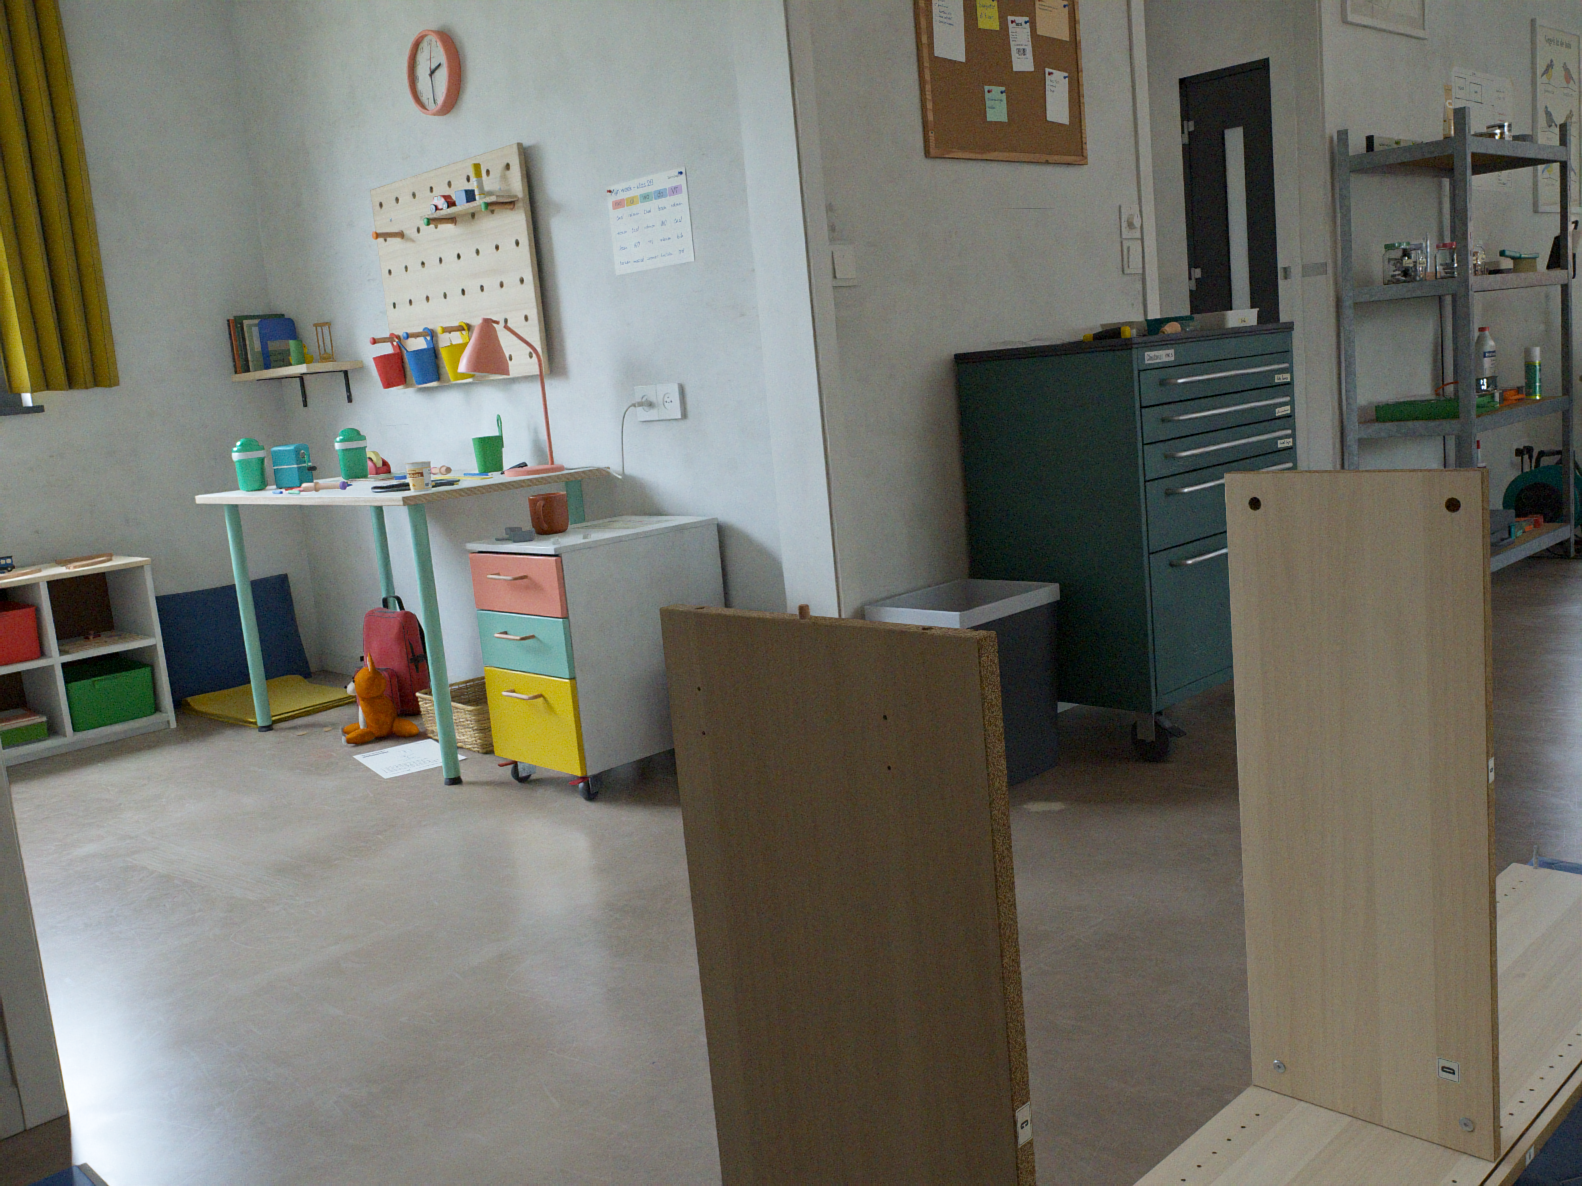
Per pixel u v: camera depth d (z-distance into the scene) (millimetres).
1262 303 6995
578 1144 1711
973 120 3147
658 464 3452
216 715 4335
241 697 4534
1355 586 1461
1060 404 2953
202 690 4585
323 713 4272
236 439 4749
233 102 4690
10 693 4270
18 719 4016
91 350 4361
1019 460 3053
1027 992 1999
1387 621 1443
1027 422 3021
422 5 3837
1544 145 4502
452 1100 1847
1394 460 4804
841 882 913
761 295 2929
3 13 4147
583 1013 2066
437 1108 1830
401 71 3969
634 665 3151
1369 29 4523
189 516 4652
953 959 852
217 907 2662
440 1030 2055
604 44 3323
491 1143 1732
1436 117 4917
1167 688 2955
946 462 3152
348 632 4816
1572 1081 1600
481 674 4231
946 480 3155
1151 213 3665
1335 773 1513
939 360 3120
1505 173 5383
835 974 933
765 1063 1004
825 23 2827
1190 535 2992
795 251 2837
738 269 3130
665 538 3196
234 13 4626
